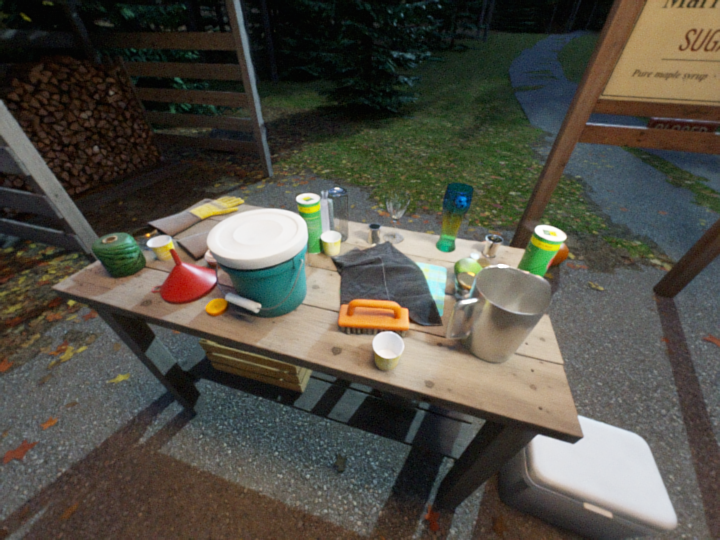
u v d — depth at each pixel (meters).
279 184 3.326
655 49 1.235
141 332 0.902
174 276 0.688
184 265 0.699
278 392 1.083
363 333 0.626
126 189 3.058
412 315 0.674
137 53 5.030
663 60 1.249
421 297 0.721
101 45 3.142
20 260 2.084
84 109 2.901
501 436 0.593
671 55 1.232
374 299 0.711
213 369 1.155
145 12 5.038
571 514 0.864
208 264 0.820
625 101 1.363
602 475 0.803
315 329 0.637
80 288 0.730
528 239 1.912
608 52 1.260
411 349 0.599
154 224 0.948
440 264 0.839
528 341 0.621
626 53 1.268
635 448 0.860
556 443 0.868
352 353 0.589
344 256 0.859
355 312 0.625
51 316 1.664
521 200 3.082
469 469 0.752
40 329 1.581
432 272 0.805
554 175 1.628
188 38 2.838
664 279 1.878
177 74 3.103
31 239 1.848
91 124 2.978
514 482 0.921
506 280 0.589
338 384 1.118
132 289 0.731
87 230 1.728
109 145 3.225
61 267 2.029
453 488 0.882
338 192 0.839
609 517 0.762
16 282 1.892
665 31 1.195
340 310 0.633
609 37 1.231
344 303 0.652
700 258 1.678
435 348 0.602
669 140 1.423
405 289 0.744
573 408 0.505
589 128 1.486
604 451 0.852
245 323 0.648
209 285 0.724
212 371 1.148
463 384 0.538
